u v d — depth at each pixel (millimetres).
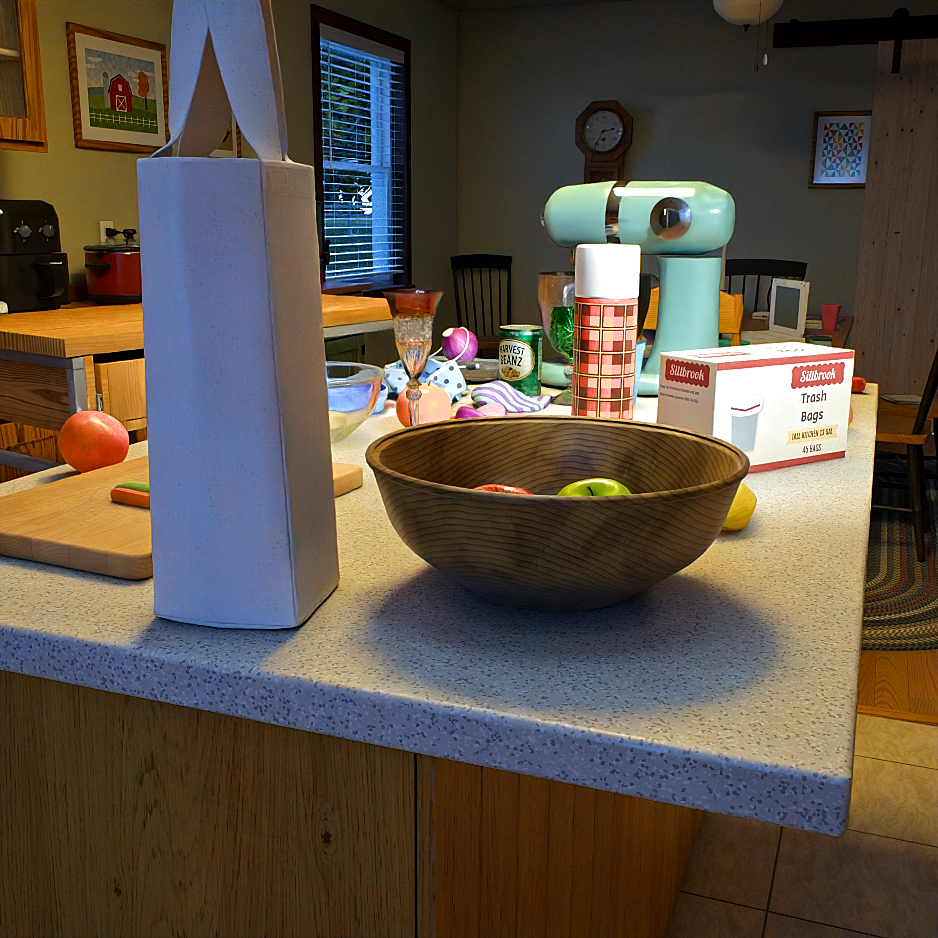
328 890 752
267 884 771
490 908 845
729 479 752
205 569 745
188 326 683
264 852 766
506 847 871
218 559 740
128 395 2005
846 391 1304
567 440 975
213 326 688
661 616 796
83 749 808
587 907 1195
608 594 770
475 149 6785
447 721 650
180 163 653
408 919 732
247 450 717
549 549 718
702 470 888
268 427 717
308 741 729
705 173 6316
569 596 763
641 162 6434
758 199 6242
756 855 2065
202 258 674
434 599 827
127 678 735
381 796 718
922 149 5803
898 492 4797
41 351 1930
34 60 3017
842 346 3798
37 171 3500
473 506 718
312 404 780
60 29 3536
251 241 686
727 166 6263
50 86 3518
